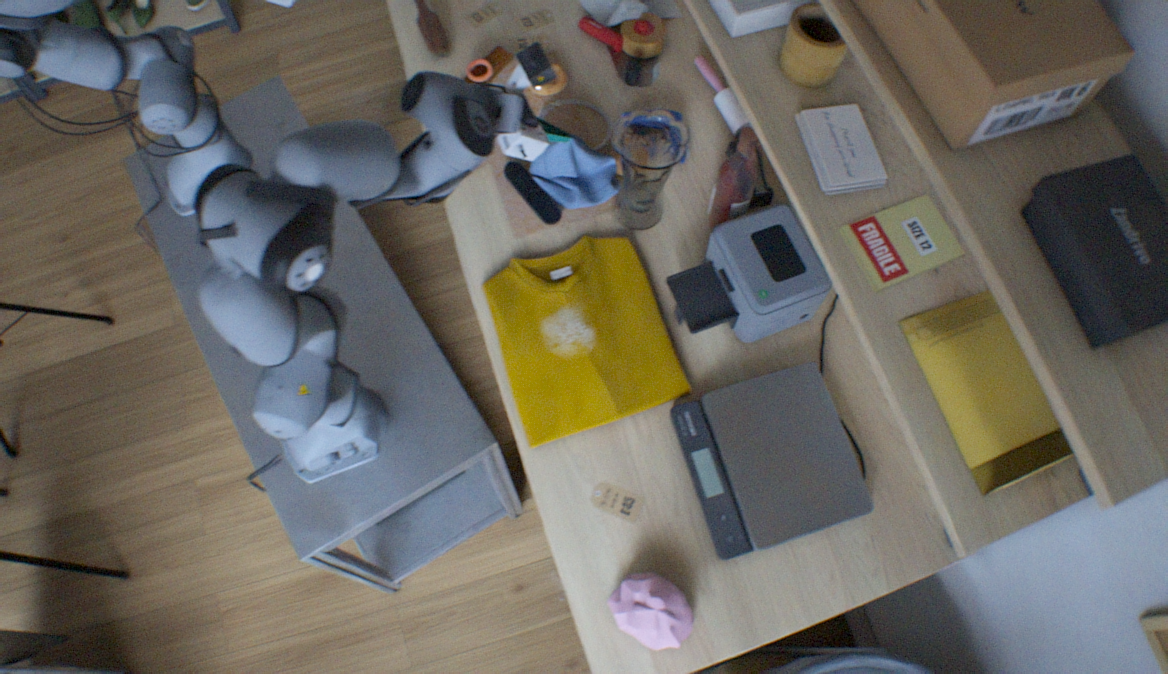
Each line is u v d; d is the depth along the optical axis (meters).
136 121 2.864
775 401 1.462
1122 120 0.826
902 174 1.169
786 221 1.497
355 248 1.739
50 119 2.876
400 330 1.664
